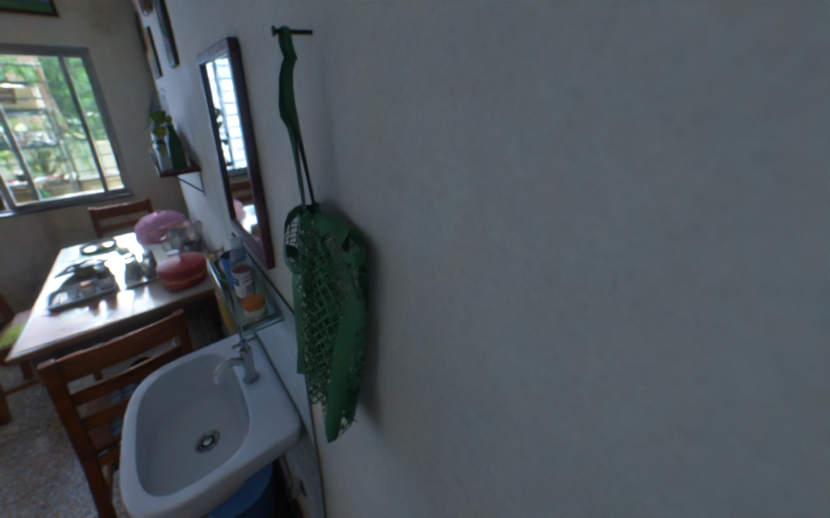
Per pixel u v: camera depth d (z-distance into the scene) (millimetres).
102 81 2656
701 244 157
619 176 177
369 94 345
